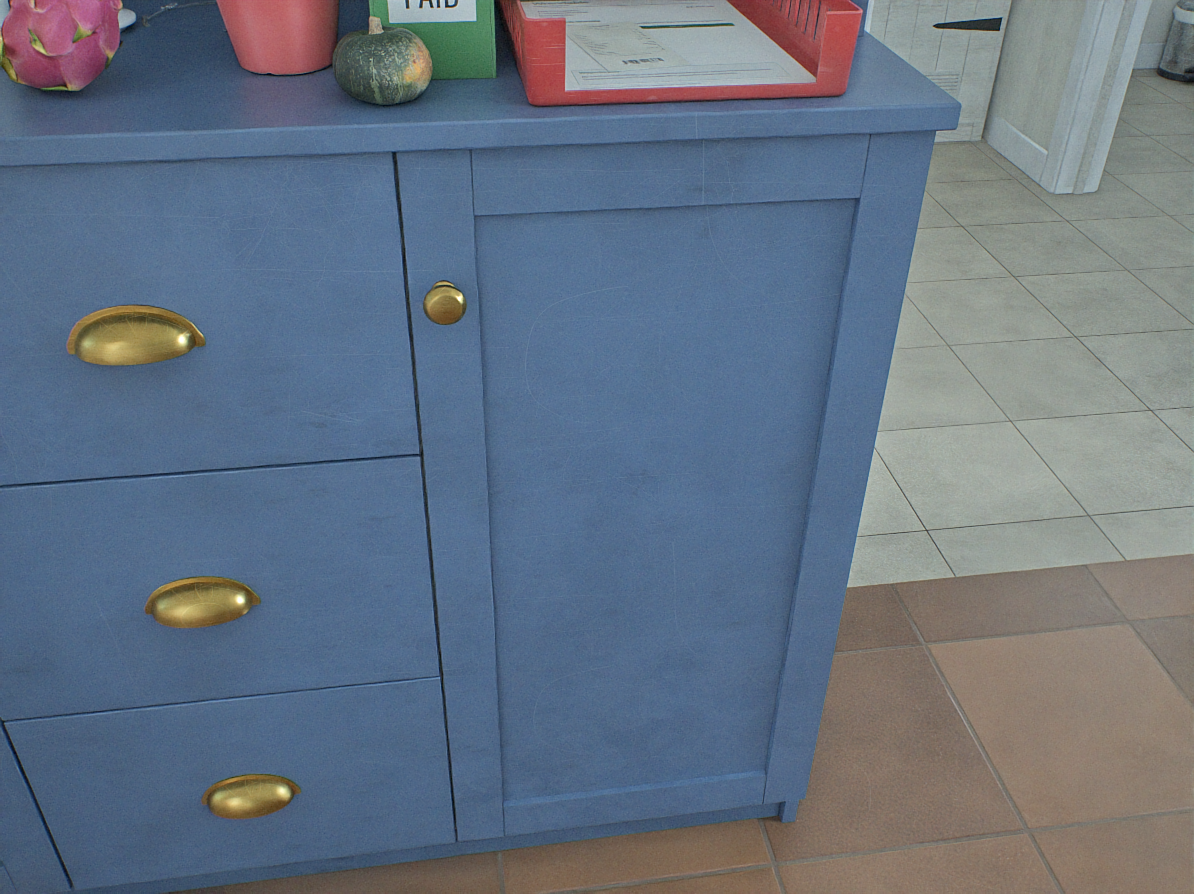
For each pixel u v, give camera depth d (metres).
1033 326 2.506
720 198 0.886
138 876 1.247
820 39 0.911
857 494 1.089
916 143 0.885
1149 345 2.444
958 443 2.120
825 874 1.356
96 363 0.857
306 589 1.048
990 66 3.344
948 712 1.571
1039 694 1.602
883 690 1.603
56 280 0.839
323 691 1.128
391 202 0.845
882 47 0.984
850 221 0.925
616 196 0.871
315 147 0.800
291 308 0.882
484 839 1.358
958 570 1.820
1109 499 1.984
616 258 0.911
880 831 1.407
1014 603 1.758
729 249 0.922
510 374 0.958
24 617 1.015
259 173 0.817
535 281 0.911
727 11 1.057
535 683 1.181
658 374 0.982
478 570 1.068
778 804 1.411
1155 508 1.965
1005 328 2.496
